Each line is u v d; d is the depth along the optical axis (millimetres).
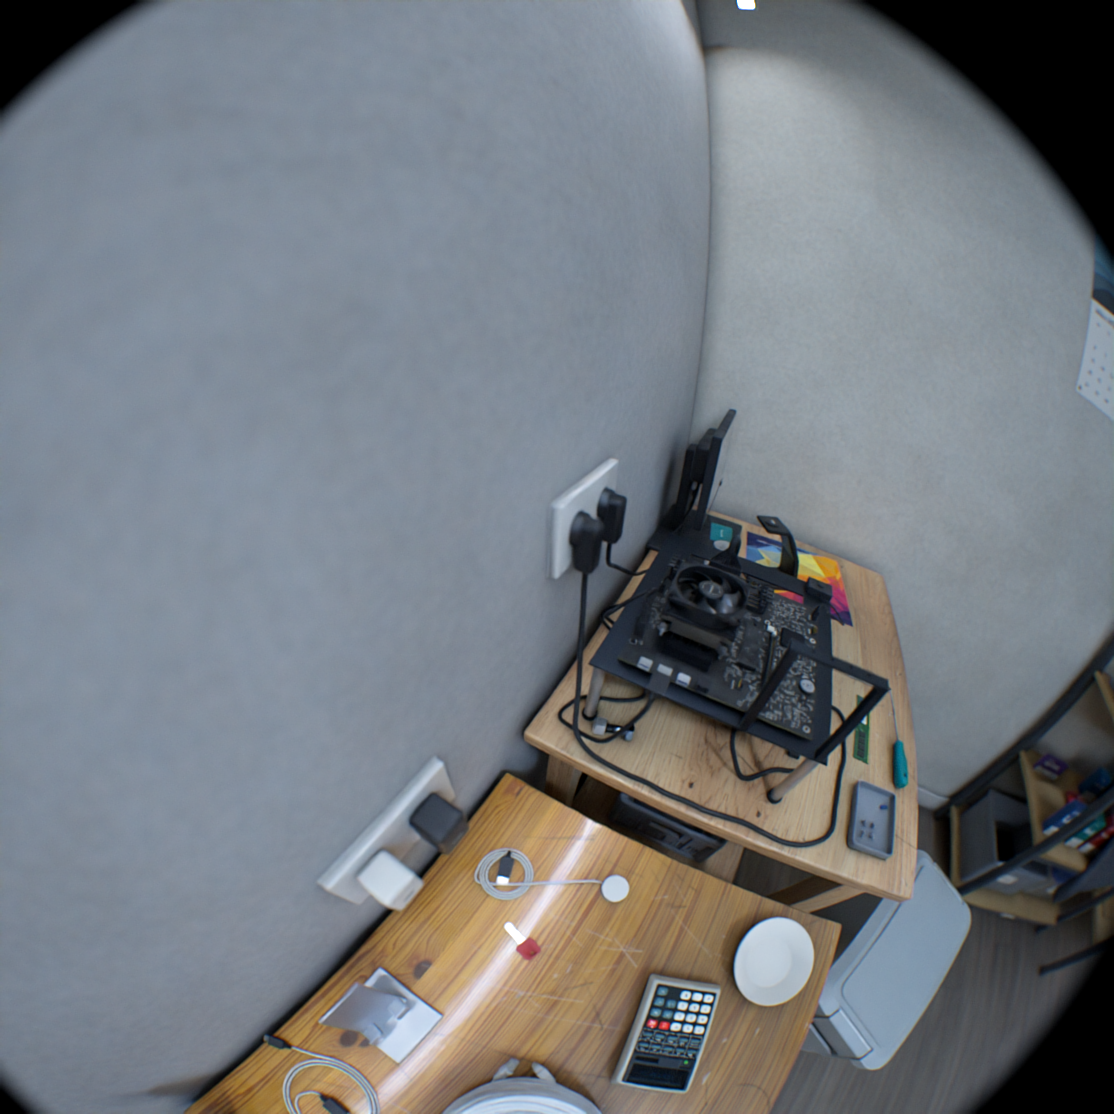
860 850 308
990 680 589
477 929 354
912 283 363
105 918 97
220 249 81
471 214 155
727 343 710
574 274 254
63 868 81
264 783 185
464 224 156
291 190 86
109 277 57
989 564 510
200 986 154
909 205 256
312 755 212
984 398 371
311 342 129
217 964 169
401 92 83
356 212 111
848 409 618
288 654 178
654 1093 183
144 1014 107
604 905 368
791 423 724
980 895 457
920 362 447
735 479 888
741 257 567
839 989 280
